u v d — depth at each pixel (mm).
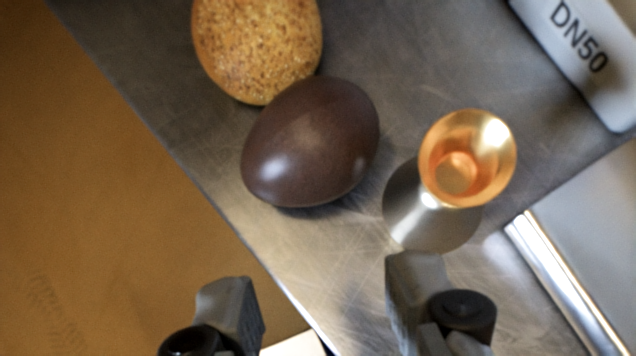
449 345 65
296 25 199
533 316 230
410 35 225
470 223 212
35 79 1052
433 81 225
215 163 237
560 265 202
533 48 221
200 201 1041
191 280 1056
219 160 237
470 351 63
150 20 235
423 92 226
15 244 1085
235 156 236
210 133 236
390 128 229
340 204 234
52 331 1094
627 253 204
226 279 91
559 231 202
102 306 1079
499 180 169
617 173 202
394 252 233
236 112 235
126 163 1049
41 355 1100
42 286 1087
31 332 1098
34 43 1046
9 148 1069
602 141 221
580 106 221
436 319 70
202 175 238
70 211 1068
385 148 230
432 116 227
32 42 1047
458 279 231
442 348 65
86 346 1089
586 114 221
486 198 168
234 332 78
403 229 220
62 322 1090
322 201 206
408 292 79
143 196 1051
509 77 222
